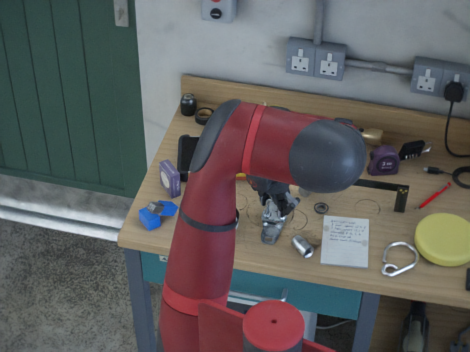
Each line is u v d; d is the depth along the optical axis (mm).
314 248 1842
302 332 1065
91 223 2985
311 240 1860
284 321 1073
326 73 2063
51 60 2536
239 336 1159
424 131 2119
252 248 1841
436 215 1883
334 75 2062
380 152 1984
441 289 1753
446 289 1753
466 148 2104
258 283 1875
